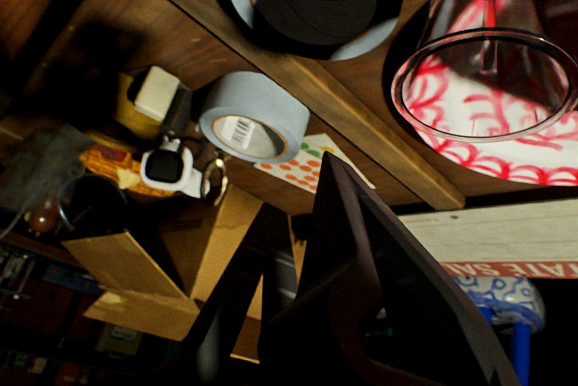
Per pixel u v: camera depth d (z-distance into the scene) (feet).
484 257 2.137
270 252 0.465
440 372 0.288
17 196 9.192
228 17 1.042
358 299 0.220
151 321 3.336
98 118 1.591
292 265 0.476
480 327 0.286
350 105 1.279
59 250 7.569
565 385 9.372
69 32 1.372
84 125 1.624
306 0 0.986
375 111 1.355
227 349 0.389
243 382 10.676
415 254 0.324
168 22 1.208
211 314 0.405
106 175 2.547
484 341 0.277
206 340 0.381
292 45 0.957
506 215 1.635
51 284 8.955
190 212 2.471
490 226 1.769
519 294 3.673
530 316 3.836
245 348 1.827
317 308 0.208
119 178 2.394
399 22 1.001
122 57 1.431
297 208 2.386
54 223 3.022
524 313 3.779
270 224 0.481
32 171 3.106
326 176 0.370
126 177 2.387
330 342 0.194
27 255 7.348
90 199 2.805
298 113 1.362
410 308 0.315
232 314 0.407
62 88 1.753
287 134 1.340
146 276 2.132
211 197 2.354
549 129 1.166
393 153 1.448
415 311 0.311
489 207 1.620
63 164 2.744
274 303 0.449
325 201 0.338
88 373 8.977
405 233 0.346
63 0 4.884
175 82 1.422
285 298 0.451
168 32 1.250
